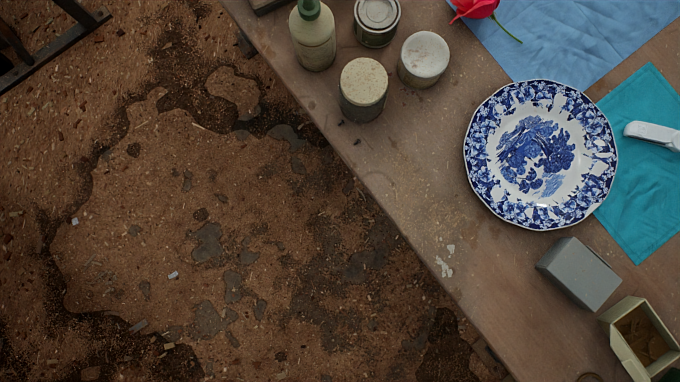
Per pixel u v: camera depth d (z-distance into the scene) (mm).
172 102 1596
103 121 1581
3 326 1512
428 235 799
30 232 1537
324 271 1540
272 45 832
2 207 1542
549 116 813
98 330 1511
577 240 750
